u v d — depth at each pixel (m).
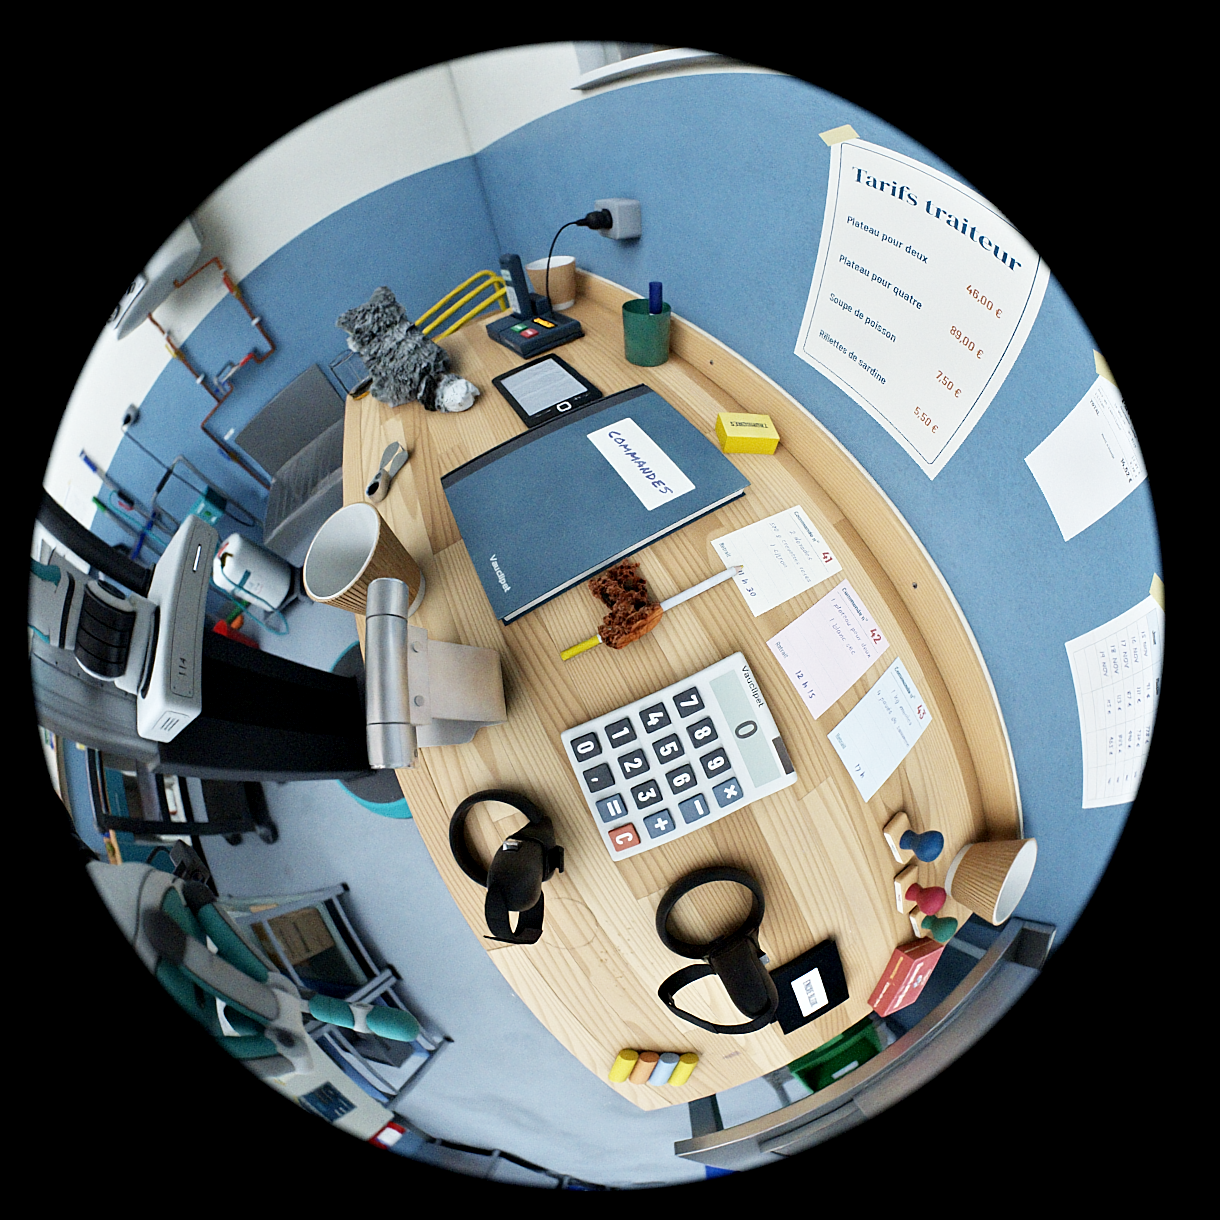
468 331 0.571
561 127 0.167
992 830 0.177
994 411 0.110
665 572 0.343
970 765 0.228
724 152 0.112
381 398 0.492
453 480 0.383
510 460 0.382
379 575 0.271
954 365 0.124
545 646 0.330
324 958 0.646
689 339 0.414
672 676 0.310
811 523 0.344
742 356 0.366
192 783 1.071
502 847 0.213
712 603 0.328
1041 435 0.073
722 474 0.349
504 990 0.756
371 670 0.182
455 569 0.368
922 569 0.259
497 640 0.337
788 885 0.233
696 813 0.250
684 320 0.407
